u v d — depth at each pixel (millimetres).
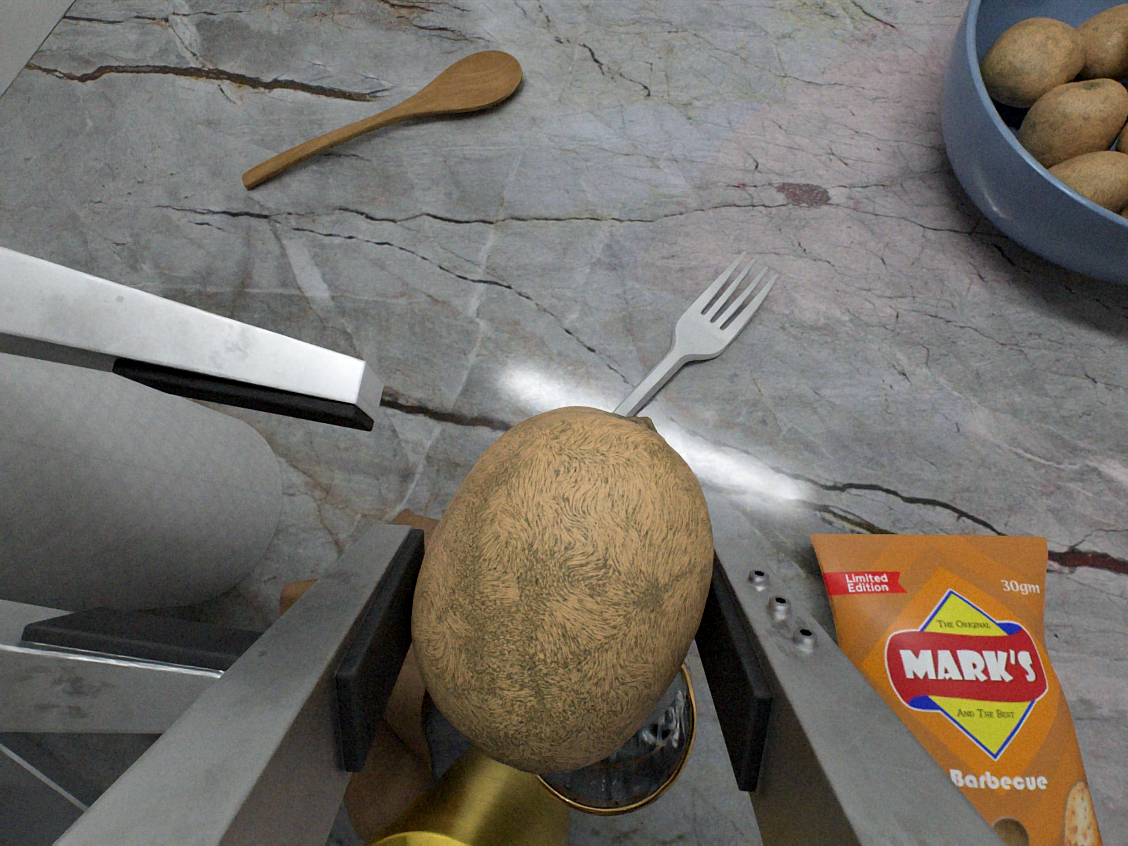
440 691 70
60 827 320
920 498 328
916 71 400
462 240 408
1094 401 331
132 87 485
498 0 462
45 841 319
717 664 78
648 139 412
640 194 401
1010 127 371
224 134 460
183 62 486
